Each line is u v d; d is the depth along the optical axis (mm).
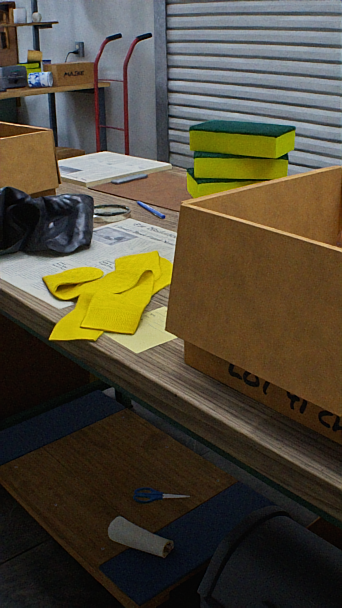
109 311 848
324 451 594
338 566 927
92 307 855
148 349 786
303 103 3122
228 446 653
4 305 978
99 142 4127
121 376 772
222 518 1510
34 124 5255
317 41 2943
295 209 806
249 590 946
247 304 618
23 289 964
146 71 4022
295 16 3004
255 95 3336
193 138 964
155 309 892
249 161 947
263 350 609
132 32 4009
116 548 1421
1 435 1824
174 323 698
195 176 964
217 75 3493
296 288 573
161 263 1037
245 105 3410
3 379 1992
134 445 1785
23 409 2097
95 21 4258
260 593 933
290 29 3049
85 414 1927
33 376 2073
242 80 3371
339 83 2937
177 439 2056
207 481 1639
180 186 1522
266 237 592
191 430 695
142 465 1703
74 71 4128
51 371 2118
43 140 1361
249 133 920
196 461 1716
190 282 673
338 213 874
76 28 4444
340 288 538
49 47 4771
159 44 3735
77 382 2220
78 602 1447
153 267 1017
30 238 1098
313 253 555
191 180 1003
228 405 671
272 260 589
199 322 669
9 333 1940
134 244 1145
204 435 679
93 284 961
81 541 1441
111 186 1534
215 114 3599
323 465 575
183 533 1465
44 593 1470
